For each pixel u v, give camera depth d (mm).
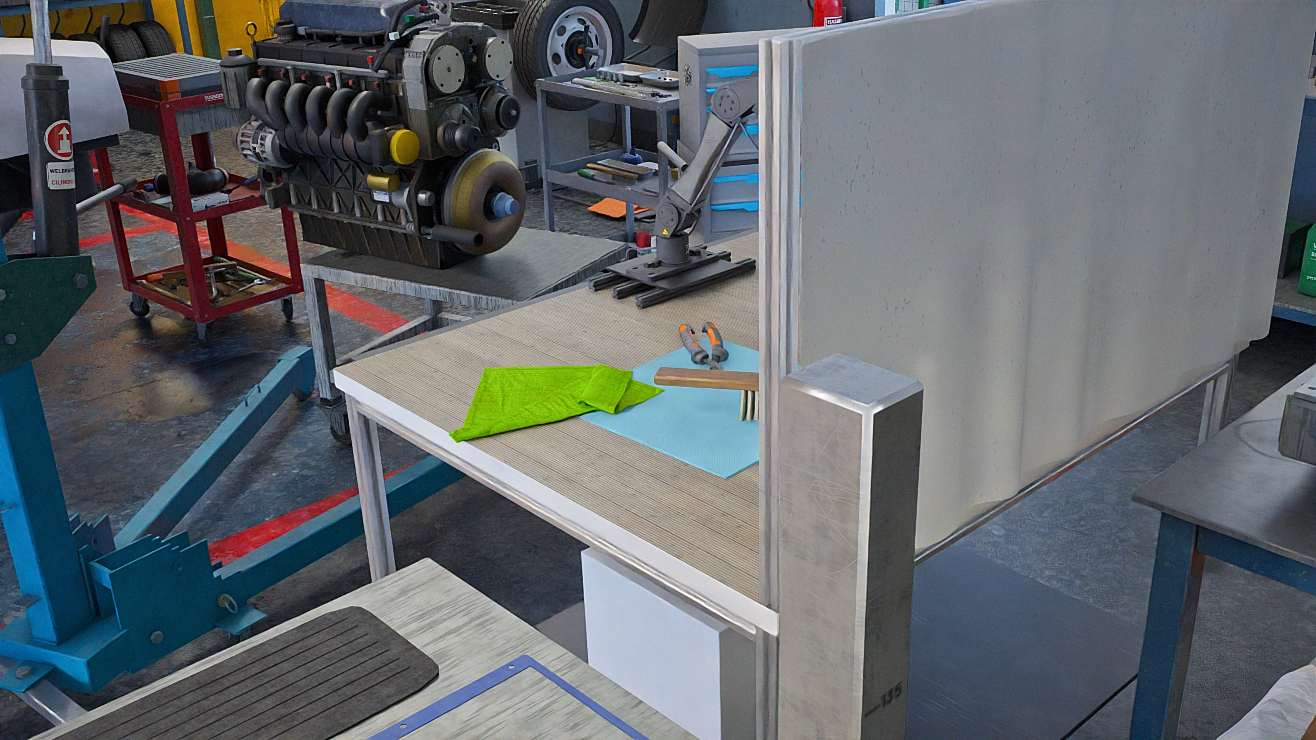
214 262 5169
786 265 1277
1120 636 2465
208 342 4642
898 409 518
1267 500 1648
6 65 3387
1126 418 1913
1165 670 1755
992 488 1634
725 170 3946
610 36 6301
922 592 2626
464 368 2106
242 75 3499
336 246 3744
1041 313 1615
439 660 1385
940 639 2474
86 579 2665
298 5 3532
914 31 1269
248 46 9627
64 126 2472
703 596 1538
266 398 3816
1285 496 1656
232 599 2829
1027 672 2370
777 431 1334
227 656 1405
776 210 1240
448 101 3293
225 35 9482
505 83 6327
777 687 1484
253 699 1326
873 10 5814
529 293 3337
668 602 2131
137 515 3159
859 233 1305
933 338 1431
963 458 1566
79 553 2644
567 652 1392
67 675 2608
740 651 2102
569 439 1848
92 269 2574
